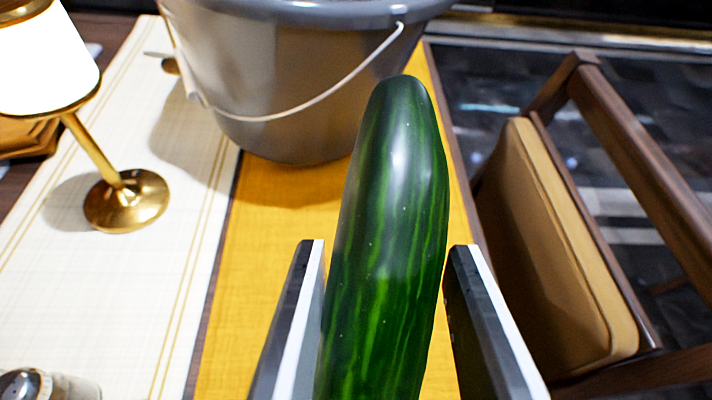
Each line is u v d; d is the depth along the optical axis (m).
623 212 1.484
